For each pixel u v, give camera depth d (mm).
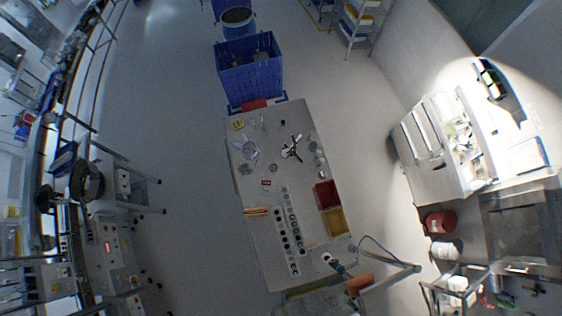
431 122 1437
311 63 2580
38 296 579
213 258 1919
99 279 1167
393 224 2026
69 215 1164
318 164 1356
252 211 1240
